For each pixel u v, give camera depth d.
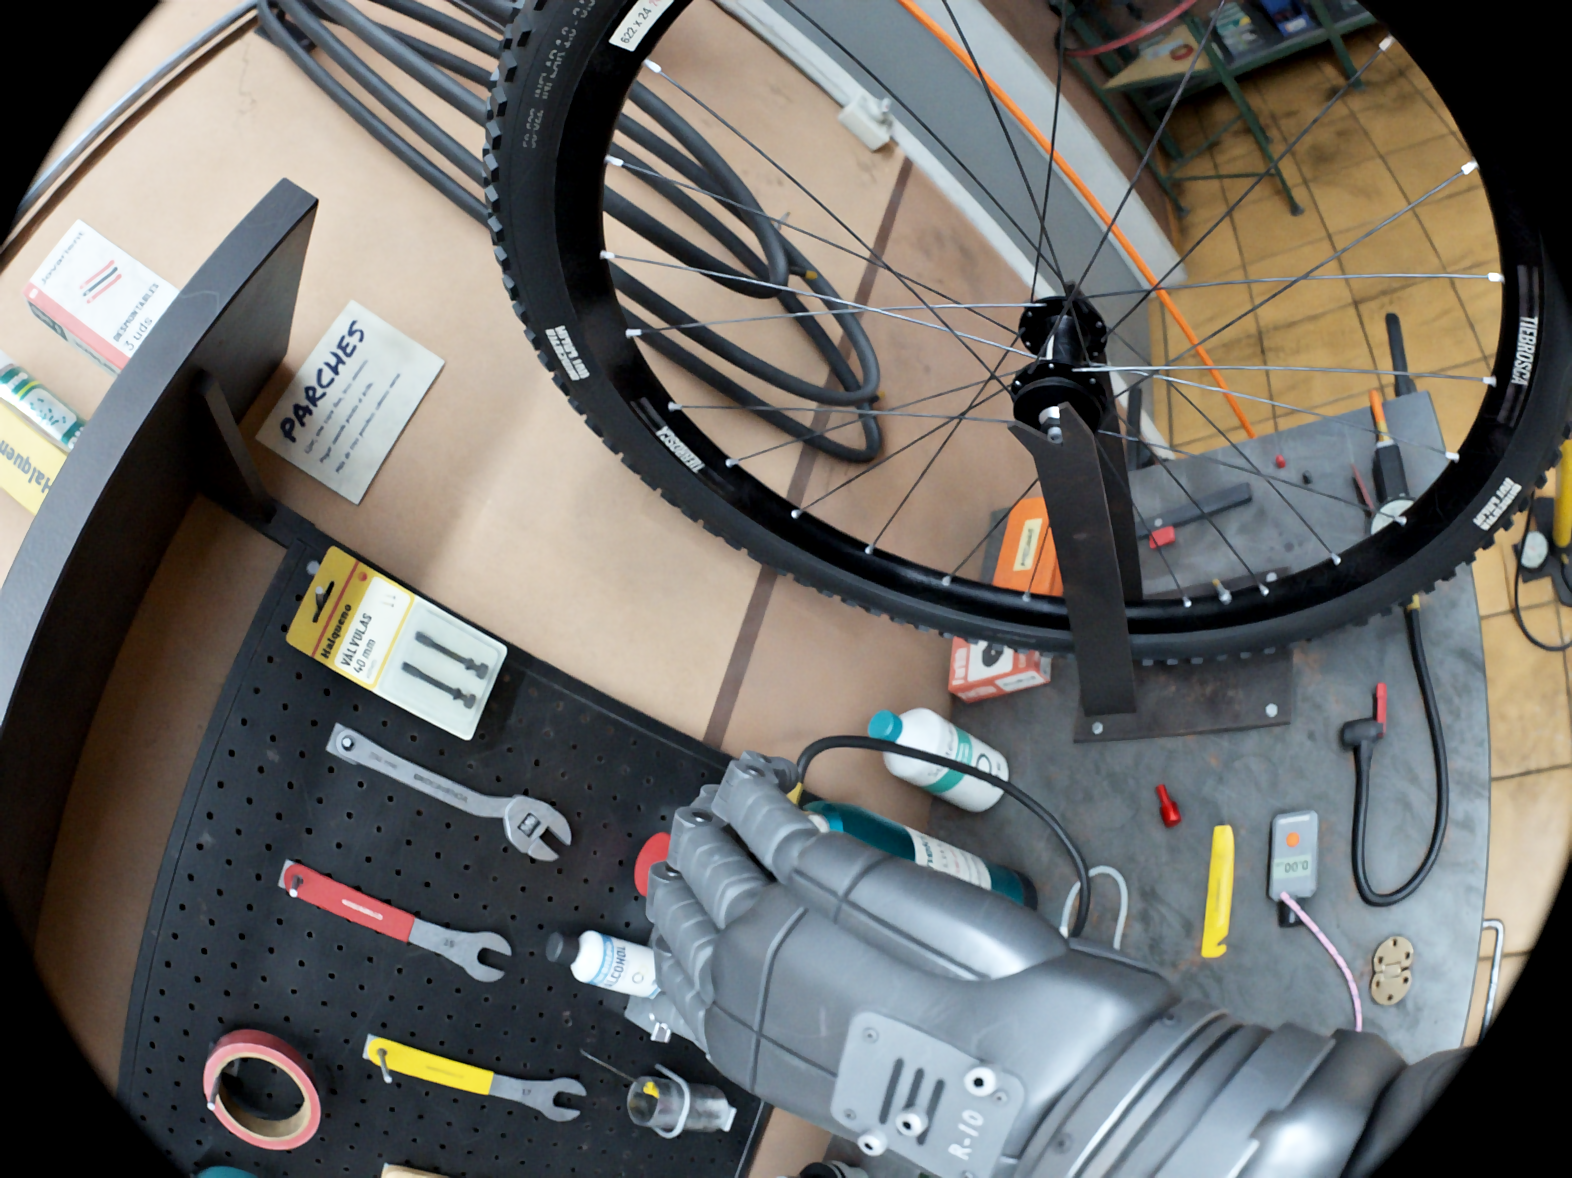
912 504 0.932
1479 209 1.190
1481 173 0.177
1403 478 0.510
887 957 0.139
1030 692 0.804
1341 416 0.619
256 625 0.442
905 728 0.707
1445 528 0.360
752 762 0.208
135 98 0.364
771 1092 0.147
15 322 0.320
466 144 0.617
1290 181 1.879
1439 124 1.351
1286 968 0.434
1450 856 0.362
